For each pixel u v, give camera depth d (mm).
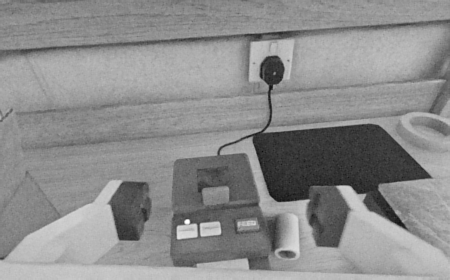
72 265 58
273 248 382
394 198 343
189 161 379
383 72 597
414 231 308
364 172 487
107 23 431
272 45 488
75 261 76
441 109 599
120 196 94
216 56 532
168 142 584
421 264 67
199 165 372
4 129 237
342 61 568
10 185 272
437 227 308
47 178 509
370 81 609
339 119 619
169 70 541
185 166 371
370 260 83
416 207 331
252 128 609
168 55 521
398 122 612
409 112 627
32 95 545
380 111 616
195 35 458
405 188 355
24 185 301
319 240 94
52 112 531
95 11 418
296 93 560
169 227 415
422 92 593
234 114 578
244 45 523
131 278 55
